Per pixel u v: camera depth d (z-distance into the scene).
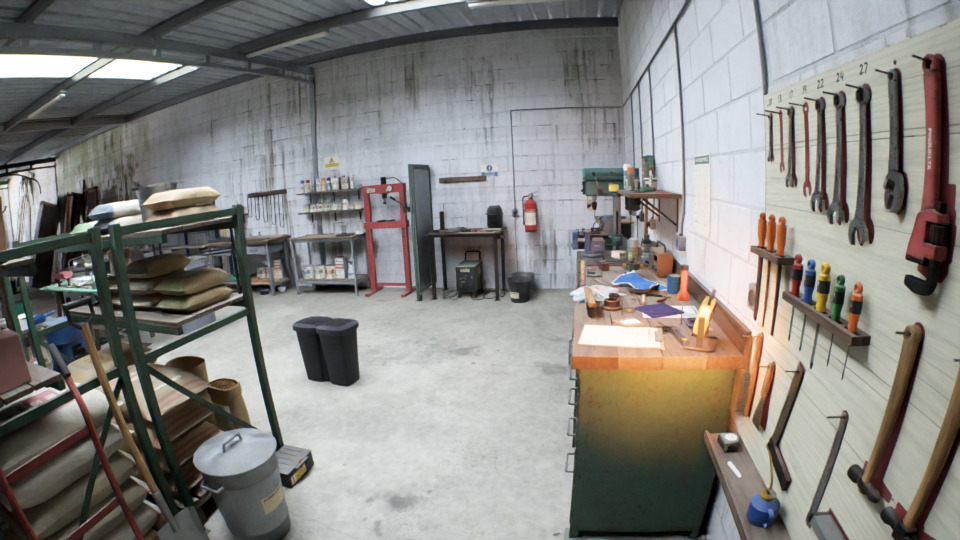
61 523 1.027
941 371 0.424
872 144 0.601
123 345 2.255
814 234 0.871
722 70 1.511
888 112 0.534
